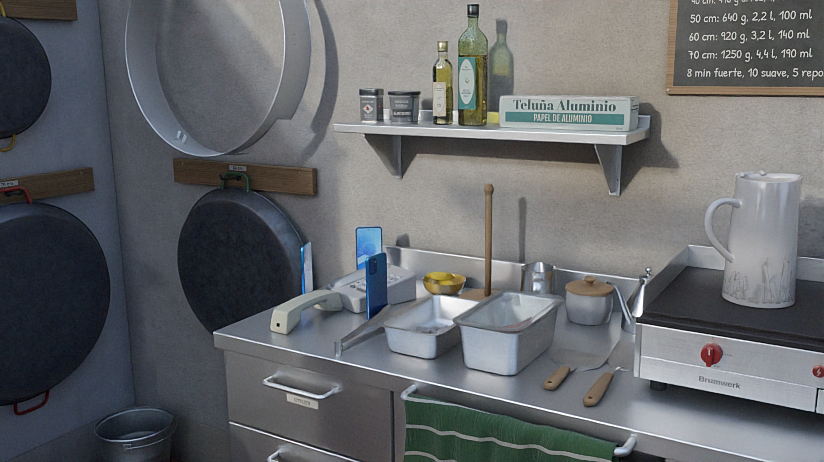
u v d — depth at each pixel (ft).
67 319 8.905
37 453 9.021
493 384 4.972
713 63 5.697
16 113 8.181
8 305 8.256
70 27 8.853
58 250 8.681
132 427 9.623
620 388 4.888
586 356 5.361
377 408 5.380
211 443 9.551
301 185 7.927
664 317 4.798
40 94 8.376
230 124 8.398
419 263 7.325
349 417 5.532
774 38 5.458
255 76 8.086
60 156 8.907
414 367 5.264
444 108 6.578
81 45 8.997
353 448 5.568
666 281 5.324
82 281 9.008
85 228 9.048
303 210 8.087
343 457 5.639
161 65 8.782
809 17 5.322
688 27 5.740
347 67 7.461
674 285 5.384
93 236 9.220
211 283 8.658
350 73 7.456
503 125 6.276
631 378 5.039
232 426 6.205
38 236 8.446
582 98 5.900
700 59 5.738
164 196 9.168
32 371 8.611
